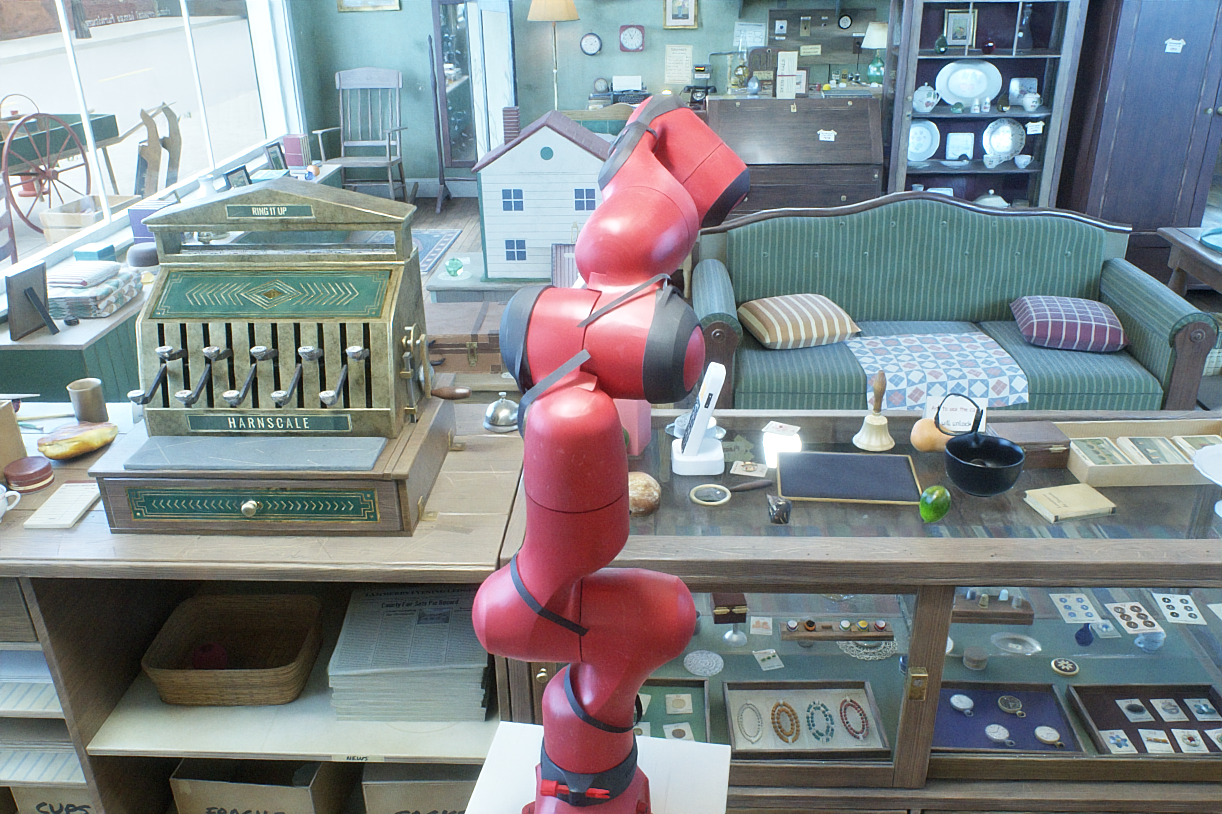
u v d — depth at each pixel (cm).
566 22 762.8
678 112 130.5
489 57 532.7
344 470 170.5
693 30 762.0
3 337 392.2
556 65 747.5
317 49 777.4
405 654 195.6
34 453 207.1
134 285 433.5
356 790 229.8
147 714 201.0
